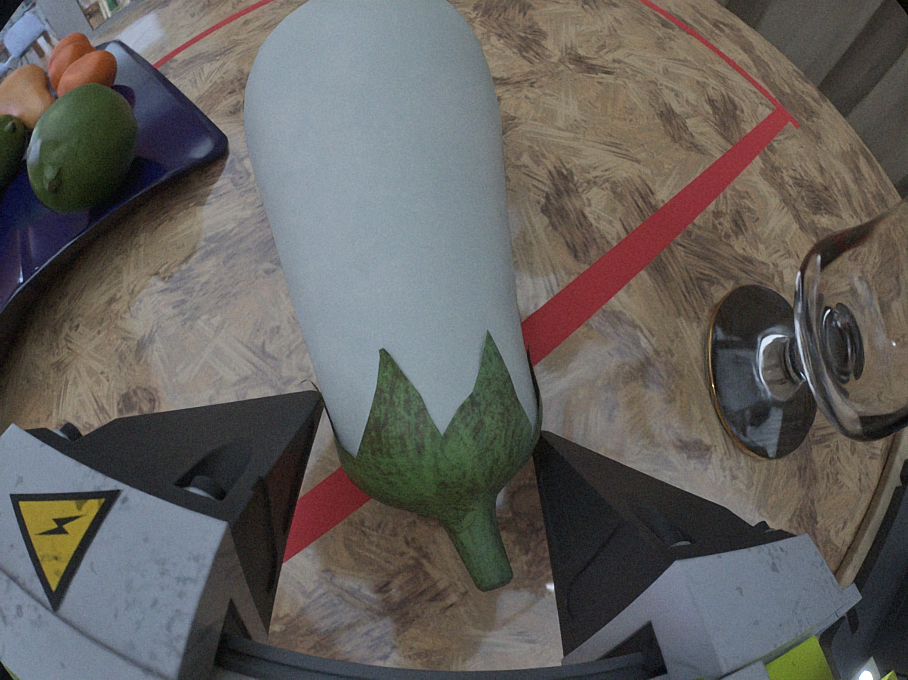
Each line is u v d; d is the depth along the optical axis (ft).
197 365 0.403
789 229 0.506
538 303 0.441
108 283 0.423
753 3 1.122
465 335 0.254
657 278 0.459
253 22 0.593
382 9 0.226
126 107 0.360
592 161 0.501
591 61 0.572
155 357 0.401
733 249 0.481
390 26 0.227
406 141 0.239
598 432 0.407
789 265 0.485
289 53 0.227
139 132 0.484
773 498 0.391
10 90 0.315
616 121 0.529
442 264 0.251
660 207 0.488
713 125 0.555
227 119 0.503
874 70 0.746
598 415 0.412
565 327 0.435
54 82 0.407
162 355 0.403
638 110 0.542
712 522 0.201
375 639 0.338
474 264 0.263
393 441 0.240
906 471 0.356
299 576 0.352
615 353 0.431
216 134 0.485
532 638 0.346
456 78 0.254
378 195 0.240
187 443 0.170
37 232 0.405
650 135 0.527
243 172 0.473
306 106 0.231
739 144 0.548
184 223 0.450
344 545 0.365
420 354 0.246
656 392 0.421
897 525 0.315
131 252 0.436
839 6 0.625
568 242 0.463
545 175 0.488
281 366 0.409
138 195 0.389
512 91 0.531
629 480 0.264
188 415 0.203
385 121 0.234
